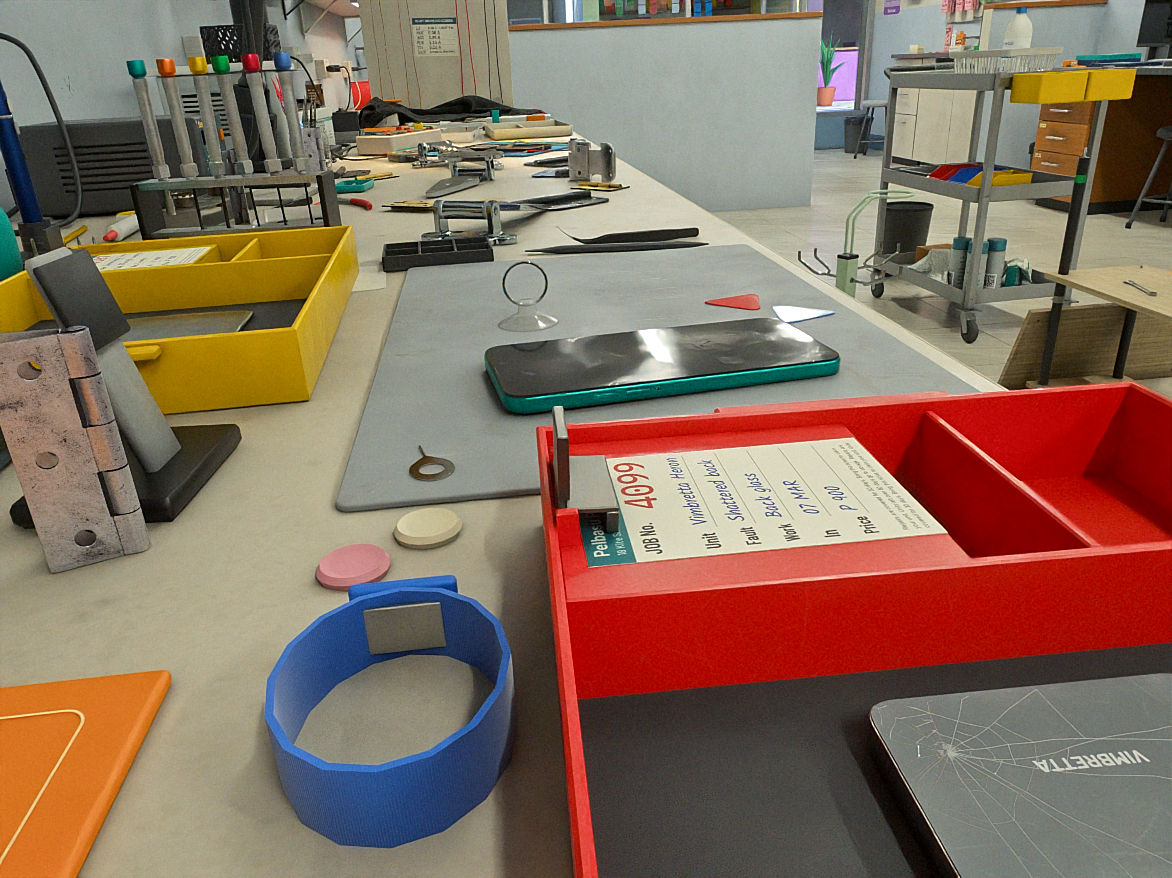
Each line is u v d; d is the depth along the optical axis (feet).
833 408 0.907
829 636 0.657
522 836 0.561
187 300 1.860
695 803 0.563
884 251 12.305
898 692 0.651
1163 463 0.887
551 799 0.588
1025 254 13.337
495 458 1.083
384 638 0.722
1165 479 0.886
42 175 3.255
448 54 9.779
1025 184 9.016
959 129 20.925
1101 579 0.658
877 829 0.538
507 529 0.935
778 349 1.344
